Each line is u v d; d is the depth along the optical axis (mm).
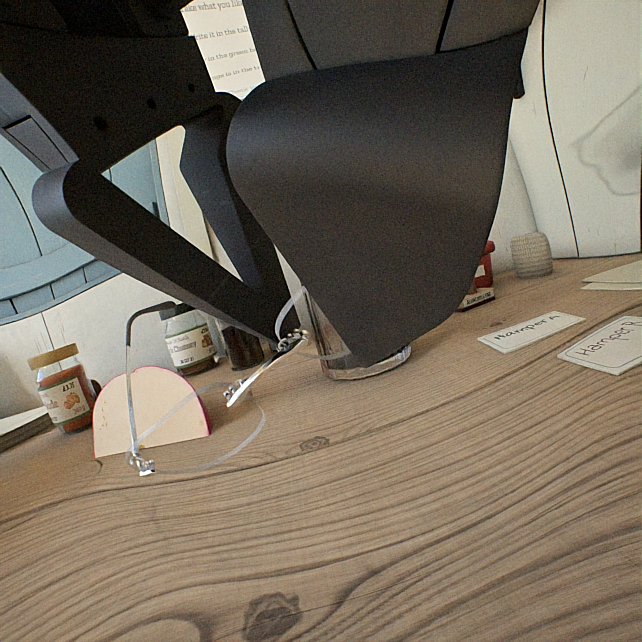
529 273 423
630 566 55
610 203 378
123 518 119
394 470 125
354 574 74
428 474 114
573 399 117
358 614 60
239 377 352
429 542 79
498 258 568
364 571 75
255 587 75
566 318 214
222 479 149
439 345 267
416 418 162
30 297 486
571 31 371
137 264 54
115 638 69
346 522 101
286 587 73
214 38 423
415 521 91
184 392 229
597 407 104
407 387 205
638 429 86
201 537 103
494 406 145
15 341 453
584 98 371
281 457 163
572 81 379
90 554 99
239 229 75
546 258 401
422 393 189
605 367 125
